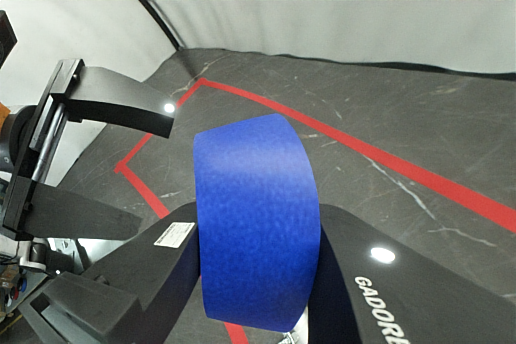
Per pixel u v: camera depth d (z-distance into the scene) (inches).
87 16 11.19
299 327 3.95
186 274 2.16
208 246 2.13
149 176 17.09
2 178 31.36
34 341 82.65
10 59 15.59
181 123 14.25
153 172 16.73
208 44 8.72
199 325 10.18
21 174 4.60
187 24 7.89
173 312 2.07
